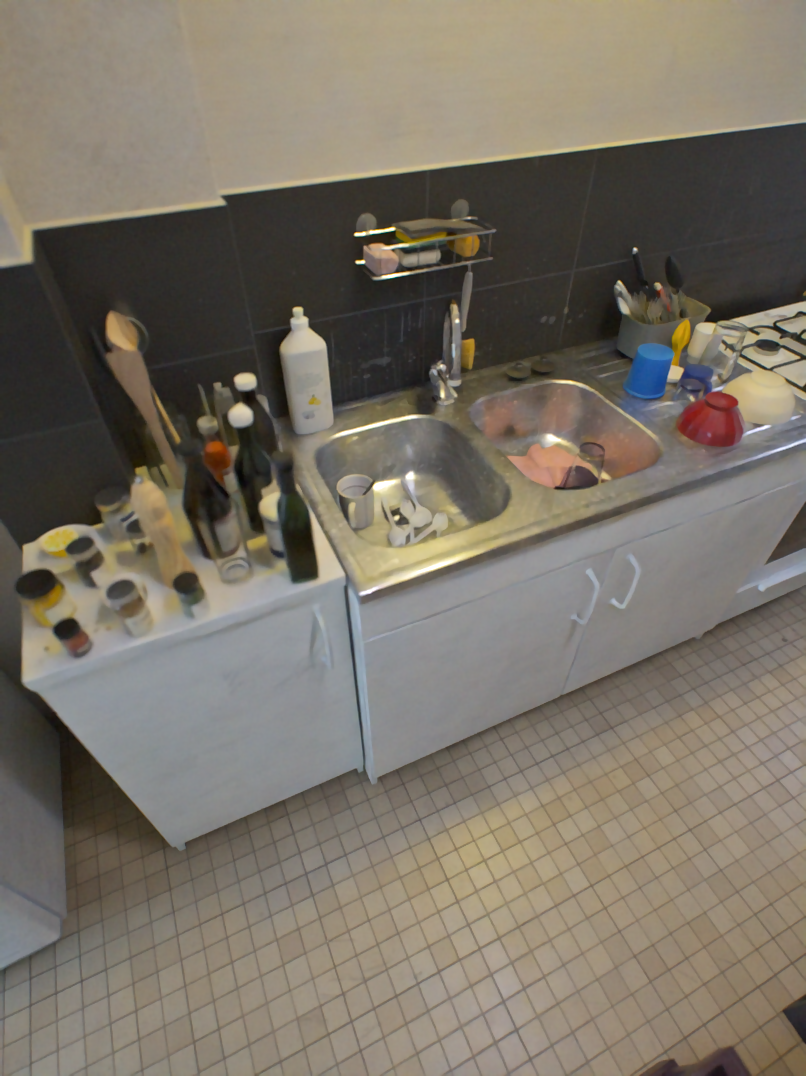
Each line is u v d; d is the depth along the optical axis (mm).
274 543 999
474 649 1290
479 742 1683
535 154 1197
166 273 1002
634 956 1321
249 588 977
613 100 1197
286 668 1124
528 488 1160
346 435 1306
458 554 1029
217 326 1096
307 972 1304
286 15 900
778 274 1733
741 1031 1226
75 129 840
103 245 938
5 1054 1209
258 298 1152
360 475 1294
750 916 1374
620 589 1398
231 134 969
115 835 1511
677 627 1725
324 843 1494
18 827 1270
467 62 1043
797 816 1532
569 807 1553
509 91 1104
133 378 962
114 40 797
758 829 1510
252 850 1483
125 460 1118
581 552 1207
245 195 1027
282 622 1028
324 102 994
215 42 886
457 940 1344
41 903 1269
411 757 1538
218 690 1080
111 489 1029
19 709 1471
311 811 1550
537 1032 1228
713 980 1288
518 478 1183
